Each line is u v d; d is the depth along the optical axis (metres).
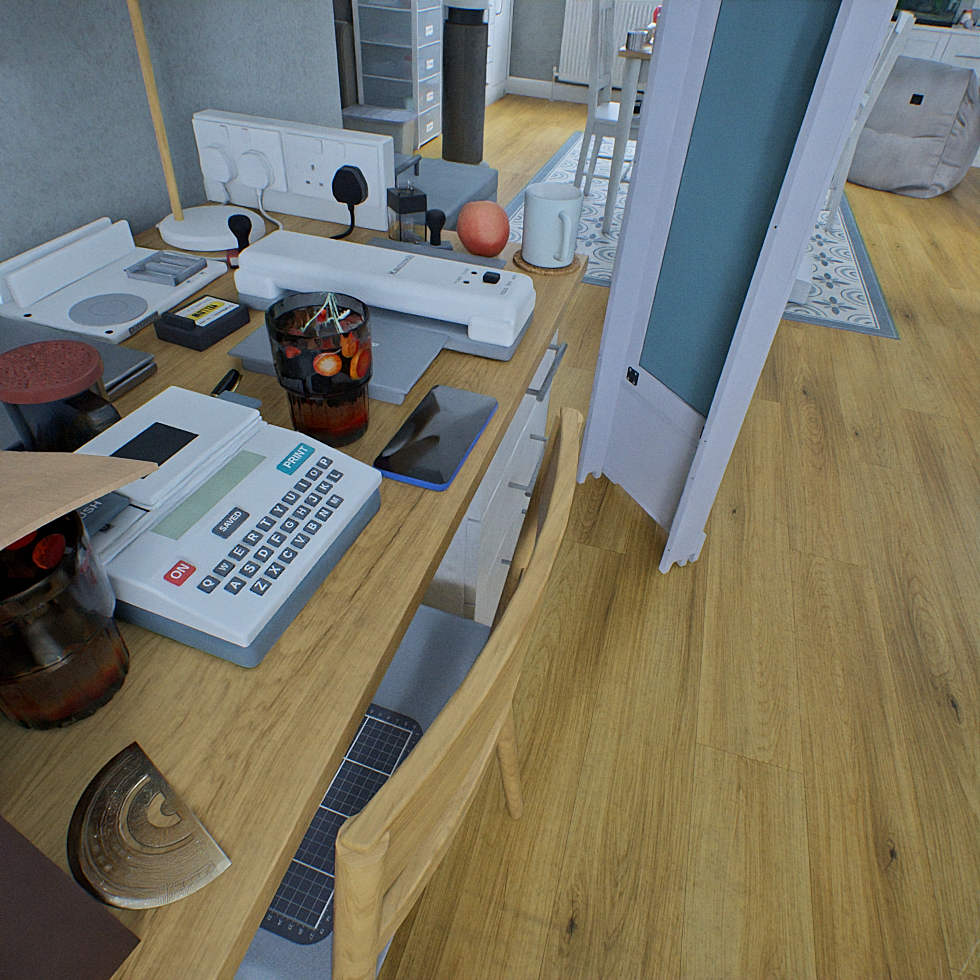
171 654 0.437
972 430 2.093
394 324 0.755
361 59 3.892
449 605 0.951
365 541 0.526
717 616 1.448
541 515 0.576
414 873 0.461
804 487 1.814
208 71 1.052
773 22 1.014
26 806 0.359
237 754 0.389
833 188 3.358
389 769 0.666
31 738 0.388
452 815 0.492
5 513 0.334
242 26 1.102
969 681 1.363
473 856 1.044
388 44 3.799
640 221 1.330
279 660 0.439
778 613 1.466
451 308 0.732
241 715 0.407
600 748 1.196
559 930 0.975
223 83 1.090
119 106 0.908
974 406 2.207
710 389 1.342
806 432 2.020
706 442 1.287
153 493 0.452
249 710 0.410
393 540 0.529
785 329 2.551
